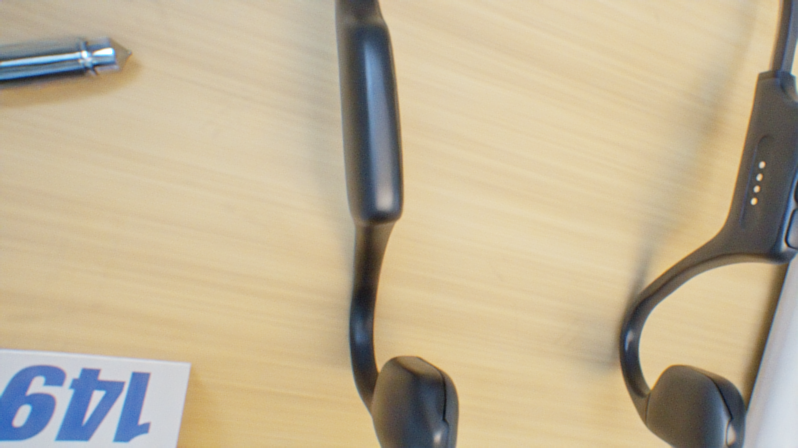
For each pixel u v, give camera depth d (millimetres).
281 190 153
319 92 151
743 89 187
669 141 183
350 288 164
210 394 159
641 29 173
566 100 171
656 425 160
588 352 190
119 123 140
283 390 164
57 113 137
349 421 171
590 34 169
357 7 124
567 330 186
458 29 158
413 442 120
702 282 197
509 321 180
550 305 183
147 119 142
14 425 131
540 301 181
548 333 184
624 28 172
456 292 173
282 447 167
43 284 142
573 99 171
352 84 117
